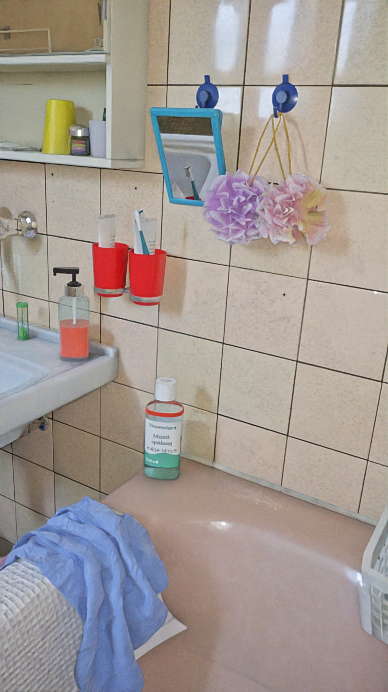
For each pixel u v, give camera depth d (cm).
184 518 103.9
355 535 101.1
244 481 115.4
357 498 105.4
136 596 92.5
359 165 89.7
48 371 115.8
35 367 118.9
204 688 99.4
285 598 98.4
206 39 97.1
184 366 117.8
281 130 94.6
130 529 97.5
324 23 86.9
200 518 104.6
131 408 128.6
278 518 104.5
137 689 90.5
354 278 94.9
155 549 99.8
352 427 102.2
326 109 90.1
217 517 105.0
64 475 146.9
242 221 92.5
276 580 99.7
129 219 115.1
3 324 139.7
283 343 104.8
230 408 114.7
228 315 109.2
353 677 89.9
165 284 114.9
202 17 96.4
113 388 129.8
